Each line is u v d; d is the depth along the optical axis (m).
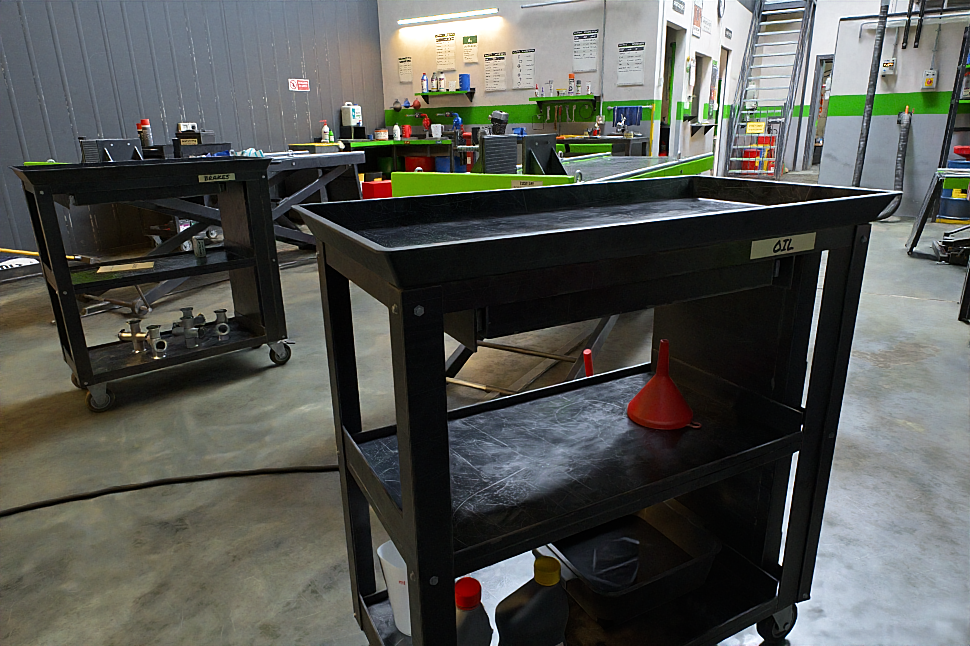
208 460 2.054
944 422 2.197
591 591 1.129
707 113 8.887
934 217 6.207
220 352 2.646
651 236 0.784
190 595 1.460
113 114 5.414
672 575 1.167
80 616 1.404
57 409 2.458
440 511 0.760
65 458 2.087
